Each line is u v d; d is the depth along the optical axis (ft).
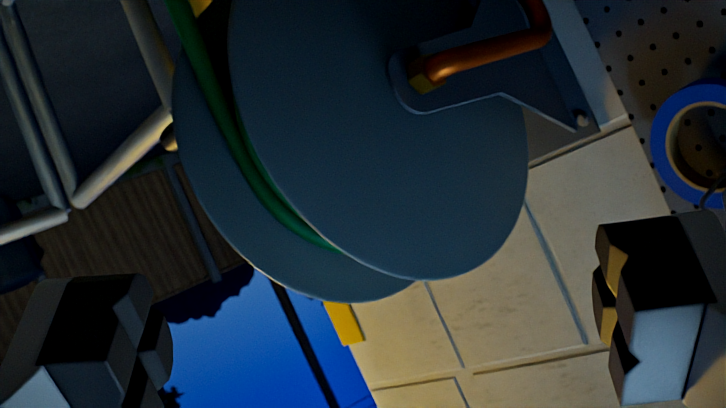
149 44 3.802
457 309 3.118
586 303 2.658
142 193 33.581
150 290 0.324
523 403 3.007
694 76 2.074
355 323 3.596
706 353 0.257
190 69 2.065
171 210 34.240
